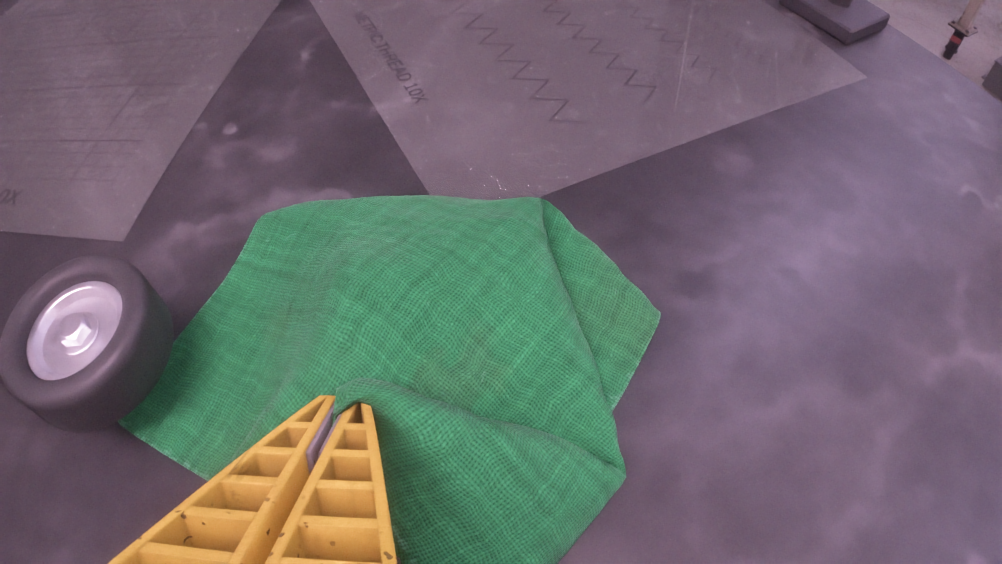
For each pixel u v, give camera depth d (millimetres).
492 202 230
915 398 205
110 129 294
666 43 338
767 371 213
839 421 201
